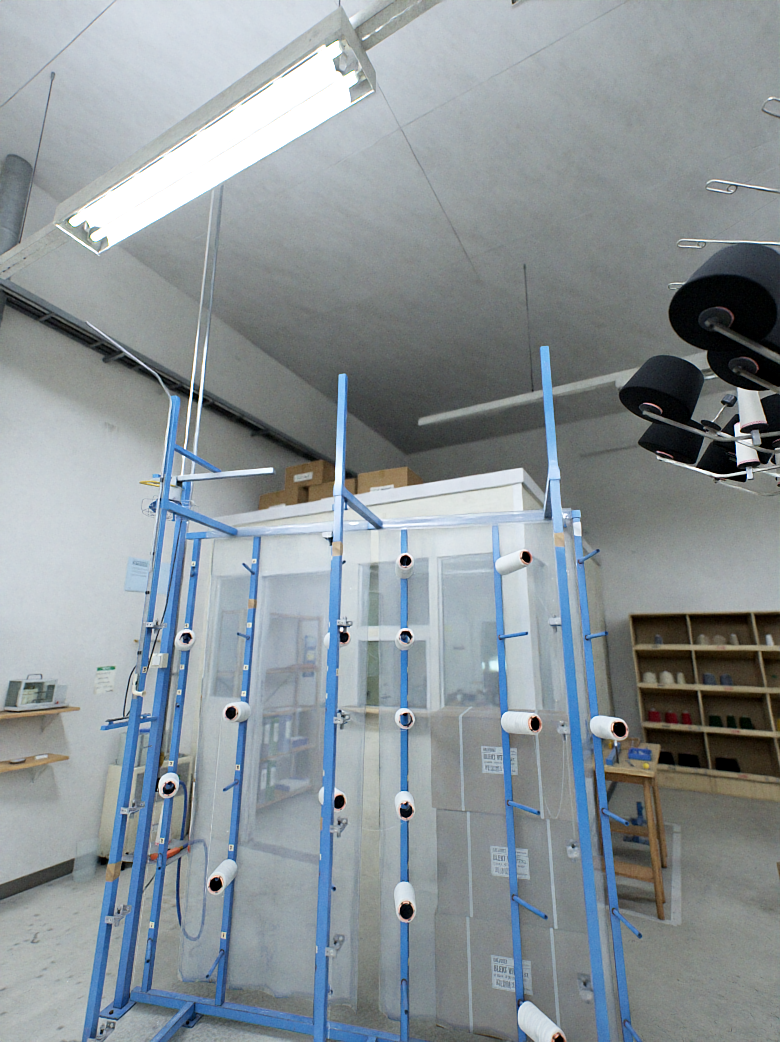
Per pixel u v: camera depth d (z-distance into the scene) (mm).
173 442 2104
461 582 7686
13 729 3191
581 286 4662
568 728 1459
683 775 5488
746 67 2963
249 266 4439
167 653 2458
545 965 1981
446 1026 2015
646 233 4083
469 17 2723
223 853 3674
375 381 6306
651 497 6680
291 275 4539
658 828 3577
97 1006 1624
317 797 5029
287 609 5537
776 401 1784
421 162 3496
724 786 5308
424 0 1596
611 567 6722
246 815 3879
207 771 4137
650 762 3230
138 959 2454
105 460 3908
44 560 3450
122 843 1741
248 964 2406
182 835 2552
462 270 4466
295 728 5363
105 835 3508
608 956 2493
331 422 6741
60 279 3781
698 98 3116
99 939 1660
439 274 4514
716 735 5796
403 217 3930
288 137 1928
